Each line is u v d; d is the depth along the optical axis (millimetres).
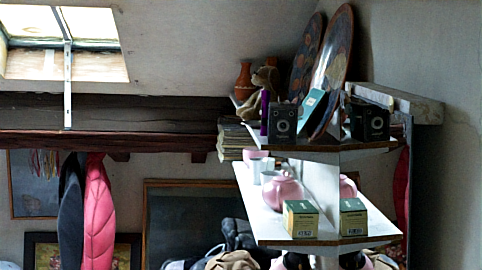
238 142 2780
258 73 2098
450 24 1064
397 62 1336
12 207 3966
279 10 2263
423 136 1176
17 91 3101
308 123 1857
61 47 2983
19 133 3284
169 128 3202
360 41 1636
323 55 1897
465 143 995
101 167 3489
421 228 1175
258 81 2095
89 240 3316
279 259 1821
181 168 4050
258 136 1801
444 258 1066
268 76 2068
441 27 1102
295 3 2211
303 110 1747
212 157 4057
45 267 4021
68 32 2880
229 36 2481
